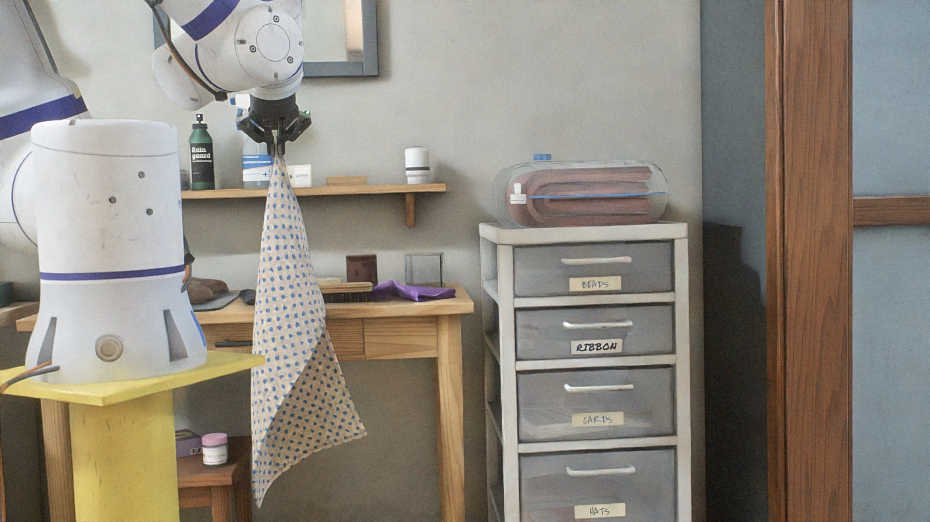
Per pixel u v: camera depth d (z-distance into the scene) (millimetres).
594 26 2115
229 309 1709
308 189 1969
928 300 1834
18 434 1956
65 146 973
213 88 1261
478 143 2114
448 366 1736
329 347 1664
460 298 1773
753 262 1862
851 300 1723
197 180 1989
